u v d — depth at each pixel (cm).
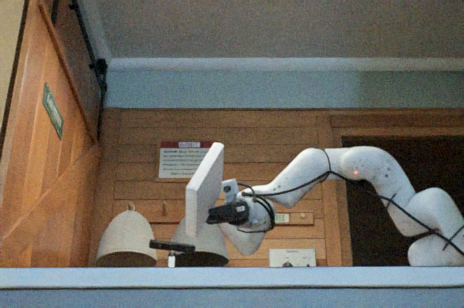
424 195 158.5
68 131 225.2
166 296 83.9
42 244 193.8
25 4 192.6
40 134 192.0
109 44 300.5
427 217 157.2
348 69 311.3
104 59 282.8
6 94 176.8
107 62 307.0
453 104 303.6
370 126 296.4
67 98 223.9
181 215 276.0
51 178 203.7
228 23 287.2
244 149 292.6
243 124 298.5
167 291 84.2
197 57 309.8
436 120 297.7
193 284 83.6
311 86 308.0
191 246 236.5
